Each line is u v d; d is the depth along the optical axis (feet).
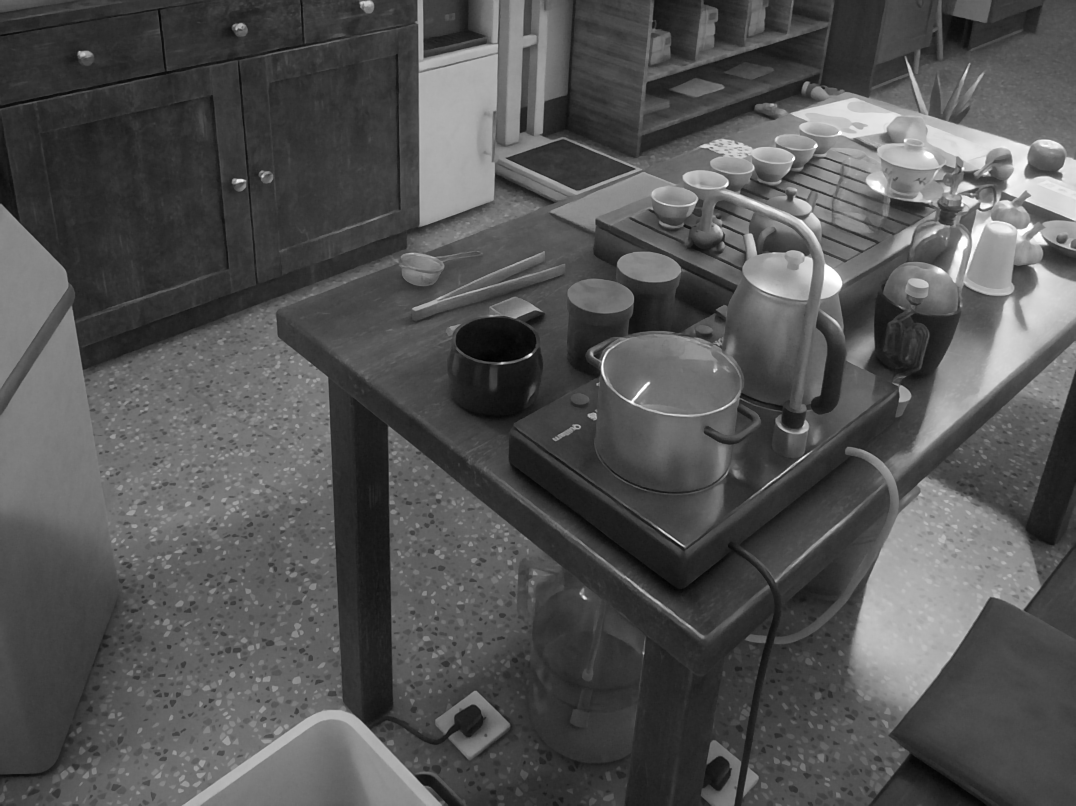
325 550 6.372
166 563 6.244
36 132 7.024
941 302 3.919
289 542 6.425
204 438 7.311
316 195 8.852
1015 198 5.512
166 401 7.687
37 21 6.748
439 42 10.040
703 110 12.790
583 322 3.914
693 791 3.564
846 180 5.278
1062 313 4.534
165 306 8.175
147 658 5.616
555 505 3.345
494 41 10.068
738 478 3.217
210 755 5.102
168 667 5.568
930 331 3.935
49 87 6.982
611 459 3.207
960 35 17.401
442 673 5.583
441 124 9.945
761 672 3.144
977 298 4.634
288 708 5.361
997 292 4.657
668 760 3.408
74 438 5.222
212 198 8.163
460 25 10.196
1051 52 16.663
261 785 4.240
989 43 16.981
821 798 4.973
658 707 3.373
